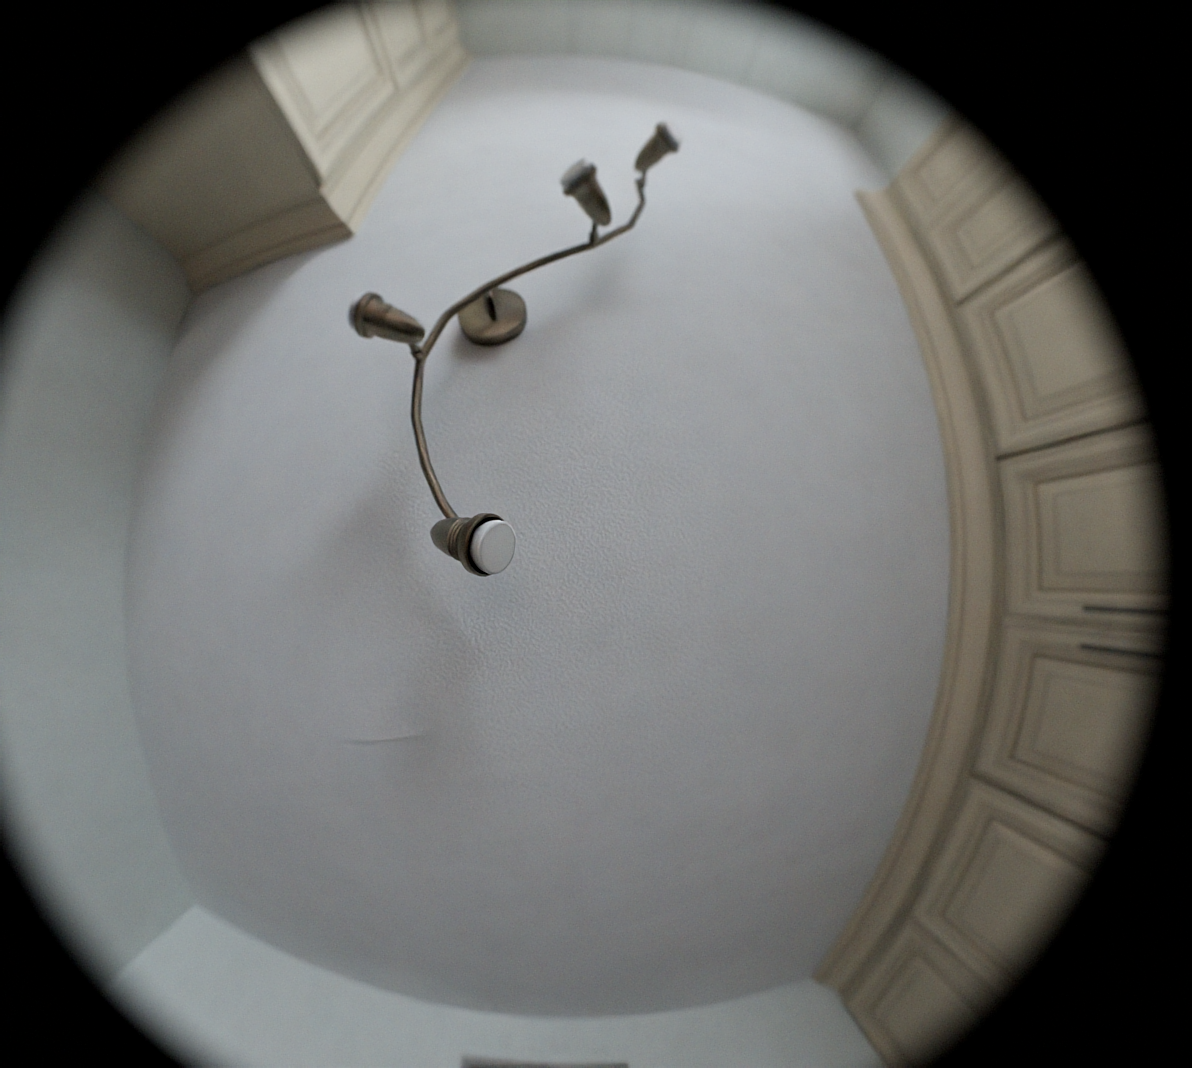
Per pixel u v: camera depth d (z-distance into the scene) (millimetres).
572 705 415
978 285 245
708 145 415
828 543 415
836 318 415
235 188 246
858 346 415
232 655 415
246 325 415
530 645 415
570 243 415
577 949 415
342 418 415
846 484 415
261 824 415
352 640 415
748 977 415
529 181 415
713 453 415
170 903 345
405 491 415
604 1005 415
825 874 415
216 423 415
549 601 415
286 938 415
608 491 415
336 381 415
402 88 309
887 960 286
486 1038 351
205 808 415
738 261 415
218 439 415
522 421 415
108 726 343
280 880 415
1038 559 248
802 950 415
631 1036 364
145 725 415
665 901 415
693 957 415
